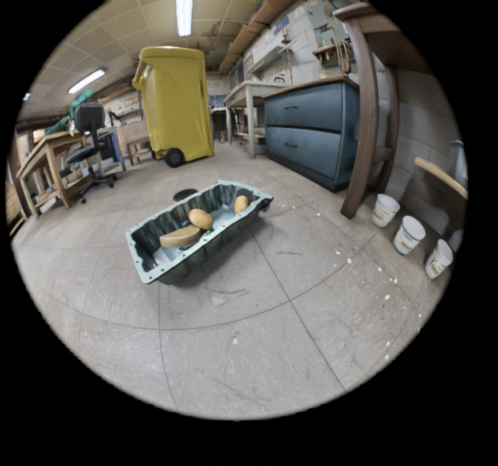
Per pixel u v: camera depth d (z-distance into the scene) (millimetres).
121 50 889
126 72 1730
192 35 1274
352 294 183
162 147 1158
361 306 144
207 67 2683
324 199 568
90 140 1248
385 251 239
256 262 332
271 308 214
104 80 1492
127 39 701
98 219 514
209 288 269
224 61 2093
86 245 333
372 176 610
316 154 648
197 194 476
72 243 313
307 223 444
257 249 372
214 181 849
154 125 1213
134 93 2409
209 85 2986
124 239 404
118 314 154
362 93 231
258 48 1309
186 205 440
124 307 179
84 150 638
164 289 255
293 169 916
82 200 687
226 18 915
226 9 689
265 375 74
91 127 630
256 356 118
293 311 197
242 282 282
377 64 244
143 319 168
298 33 619
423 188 238
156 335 141
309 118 616
